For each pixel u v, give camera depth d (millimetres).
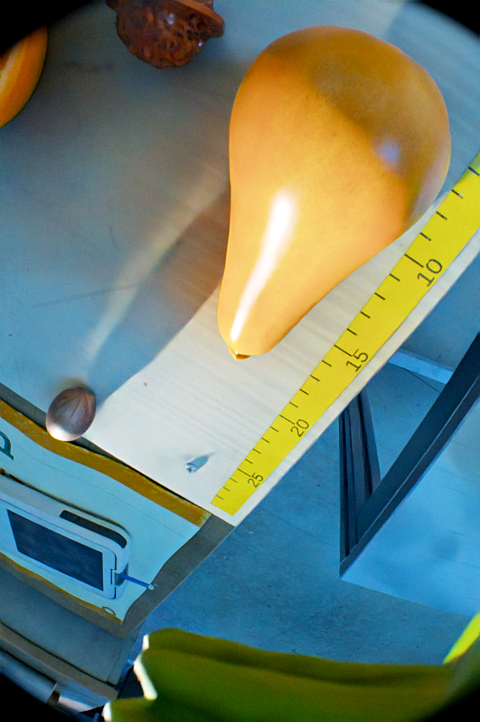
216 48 120
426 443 274
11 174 159
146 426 212
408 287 145
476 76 106
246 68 122
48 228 168
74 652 444
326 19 109
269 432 194
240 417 194
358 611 1582
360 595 1520
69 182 155
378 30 107
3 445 313
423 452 273
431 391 1021
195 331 176
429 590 315
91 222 162
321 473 1244
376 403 1076
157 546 325
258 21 113
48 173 155
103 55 128
